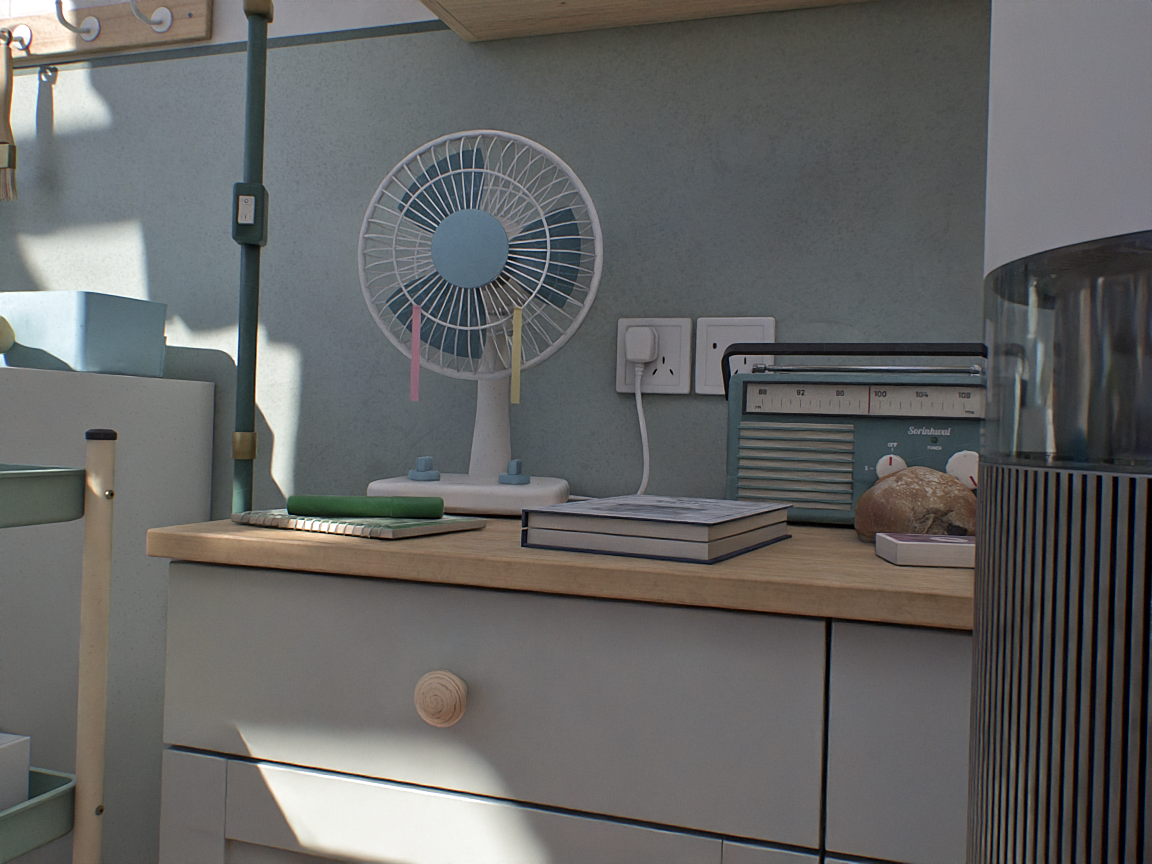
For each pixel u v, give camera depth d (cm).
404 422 121.0
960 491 79.3
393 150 122.0
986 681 35.2
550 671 67.0
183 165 132.1
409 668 70.4
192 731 76.2
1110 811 28.9
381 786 71.0
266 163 127.9
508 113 117.2
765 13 107.7
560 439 114.6
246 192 109.0
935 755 59.1
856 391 92.4
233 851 75.6
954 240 101.2
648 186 111.6
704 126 109.7
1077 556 30.3
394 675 70.7
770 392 95.2
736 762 62.9
